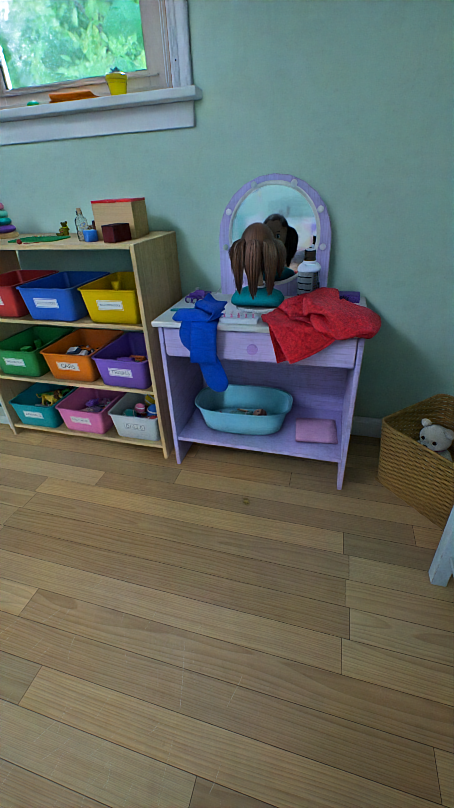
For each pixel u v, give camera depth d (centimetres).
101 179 140.8
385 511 126.2
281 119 116.2
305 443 138.8
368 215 122.6
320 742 75.3
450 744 74.2
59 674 88.1
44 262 165.8
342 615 96.9
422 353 139.9
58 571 112.0
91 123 130.5
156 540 120.2
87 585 107.6
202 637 93.8
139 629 96.2
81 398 176.6
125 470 150.7
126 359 150.3
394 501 129.9
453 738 74.9
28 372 156.0
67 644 93.8
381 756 73.1
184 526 124.6
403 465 123.8
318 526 122.1
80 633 96.0
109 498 137.5
